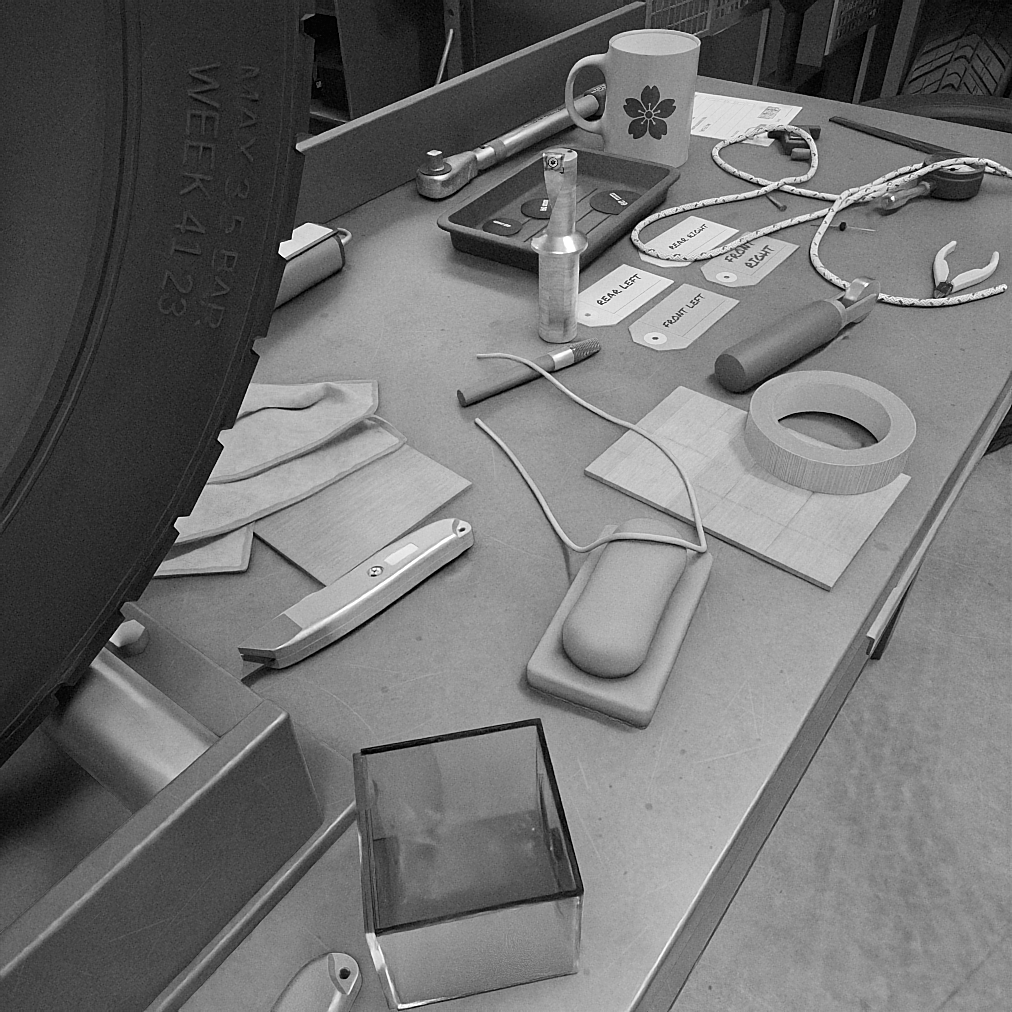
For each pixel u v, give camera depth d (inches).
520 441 25.22
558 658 18.64
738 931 48.65
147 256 11.85
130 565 13.76
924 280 31.45
